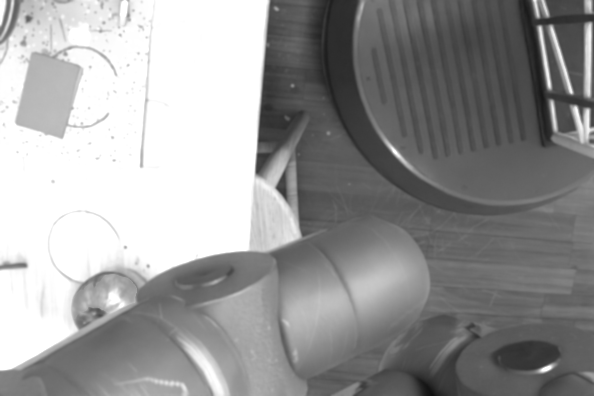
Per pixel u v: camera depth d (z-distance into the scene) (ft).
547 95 3.257
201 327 0.264
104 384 0.225
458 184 3.493
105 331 0.251
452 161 3.463
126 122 1.921
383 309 0.312
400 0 3.261
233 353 0.266
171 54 1.885
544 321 4.769
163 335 0.253
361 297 0.306
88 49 1.867
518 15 3.280
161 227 2.009
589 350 0.326
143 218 2.002
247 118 1.933
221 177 1.974
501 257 4.641
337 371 4.842
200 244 2.024
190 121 1.933
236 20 1.864
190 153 1.956
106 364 0.233
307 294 0.297
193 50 1.883
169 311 0.266
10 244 2.019
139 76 1.889
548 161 3.467
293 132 3.927
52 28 1.850
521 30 3.299
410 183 3.623
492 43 3.312
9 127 1.919
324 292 0.300
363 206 4.539
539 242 4.617
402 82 3.361
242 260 0.315
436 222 4.572
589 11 2.574
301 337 0.292
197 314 0.269
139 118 1.919
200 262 0.327
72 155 1.943
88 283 1.901
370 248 0.319
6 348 2.107
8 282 2.050
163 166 1.964
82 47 1.865
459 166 3.470
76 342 0.246
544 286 4.700
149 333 0.252
